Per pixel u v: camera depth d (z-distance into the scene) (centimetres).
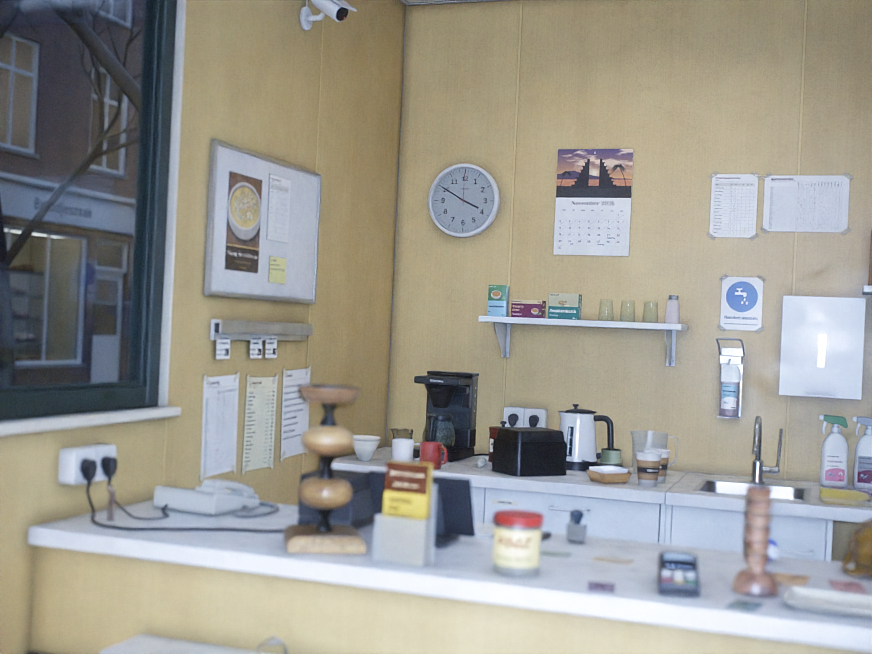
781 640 214.8
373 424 468.1
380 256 467.7
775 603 224.3
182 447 330.5
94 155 1530.1
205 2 332.3
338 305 430.1
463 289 472.2
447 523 273.1
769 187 432.8
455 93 475.0
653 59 448.4
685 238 443.0
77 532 263.9
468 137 472.7
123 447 302.9
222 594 253.8
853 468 421.4
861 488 411.4
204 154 335.3
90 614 264.9
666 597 225.2
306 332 397.1
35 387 274.2
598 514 388.1
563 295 442.3
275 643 241.1
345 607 244.0
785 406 429.7
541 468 406.1
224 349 348.2
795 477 428.0
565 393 457.3
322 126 410.4
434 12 478.7
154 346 319.2
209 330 342.1
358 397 452.0
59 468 277.8
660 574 231.8
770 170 433.1
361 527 284.2
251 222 360.7
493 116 469.4
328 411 259.2
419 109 480.1
